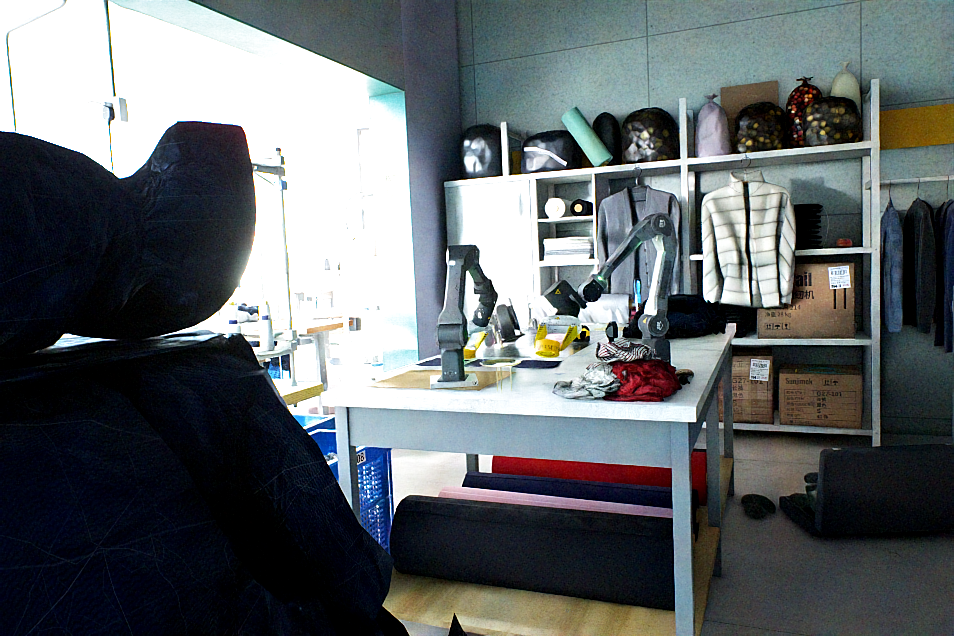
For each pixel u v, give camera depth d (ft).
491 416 5.905
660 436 5.373
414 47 14.577
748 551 8.740
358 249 39.471
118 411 0.864
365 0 12.834
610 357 5.817
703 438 14.071
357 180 41.180
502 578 6.559
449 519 6.822
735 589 7.782
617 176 14.931
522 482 8.353
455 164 16.388
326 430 8.045
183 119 31.972
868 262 13.528
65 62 26.384
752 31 14.128
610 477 8.886
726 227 12.936
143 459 0.842
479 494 7.855
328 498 1.160
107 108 8.261
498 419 5.882
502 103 16.284
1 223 0.846
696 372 6.569
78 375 0.894
